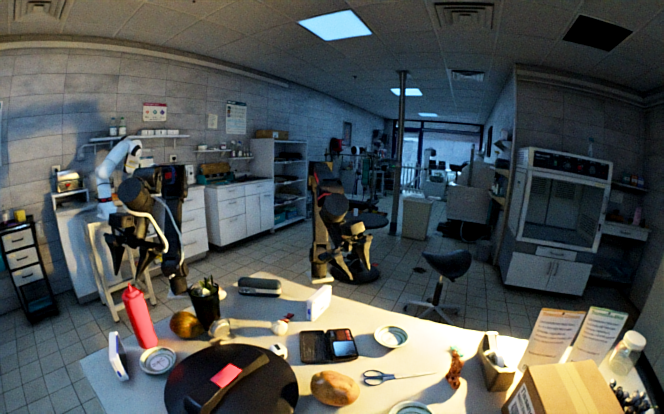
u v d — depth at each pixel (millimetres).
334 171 6383
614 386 278
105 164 1445
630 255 1835
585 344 404
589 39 1183
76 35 1320
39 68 1109
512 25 1529
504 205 2793
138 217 507
